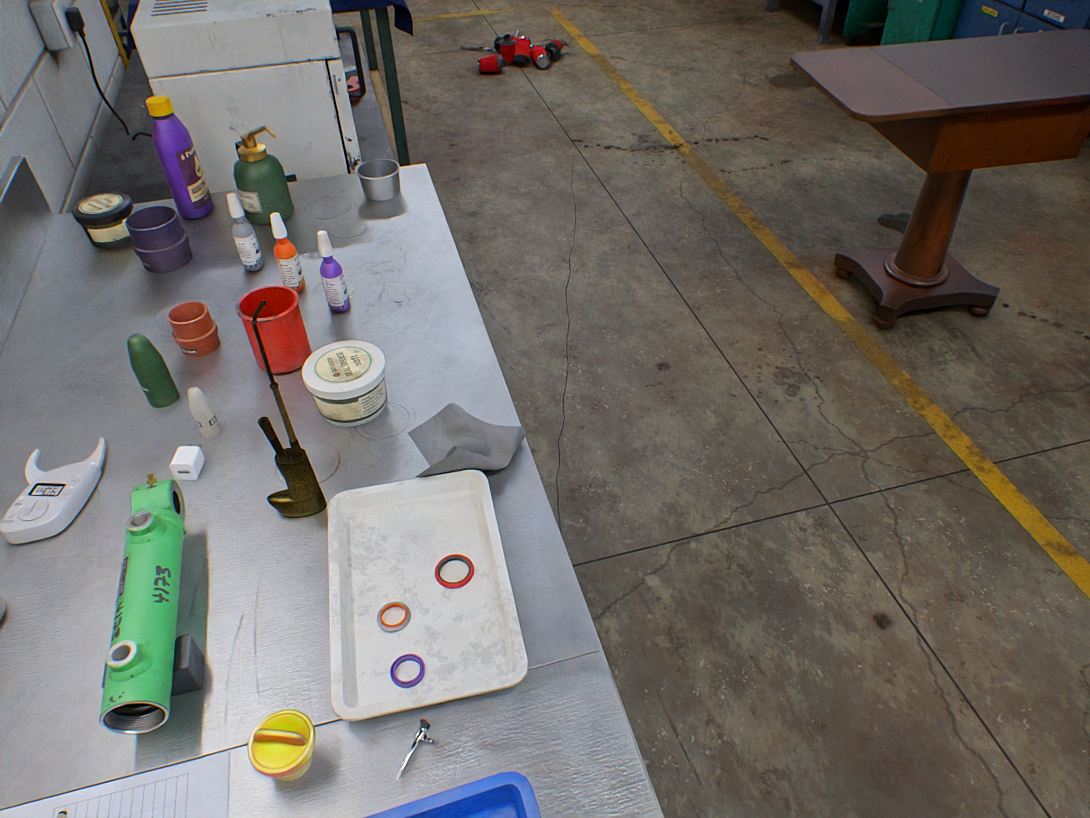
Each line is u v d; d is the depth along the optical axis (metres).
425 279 1.187
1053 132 2.095
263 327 0.975
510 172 3.368
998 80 2.082
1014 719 1.572
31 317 1.132
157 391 0.967
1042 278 2.710
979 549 1.878
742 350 2.450
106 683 0.638
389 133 3.119
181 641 0.697
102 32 2.060
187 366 1.044
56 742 0.673
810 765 1.513
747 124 3.687
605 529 1.943
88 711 0.693
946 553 1.871
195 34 1.322
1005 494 2.001
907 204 3.104
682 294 2.678
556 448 2.151
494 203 3.170
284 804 0.632
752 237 2.942
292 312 0.987
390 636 0.738
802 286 2.699
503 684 0.678
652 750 1.540
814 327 2.529
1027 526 1.925
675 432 2.188
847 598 1.785
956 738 1.546
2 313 1.096
